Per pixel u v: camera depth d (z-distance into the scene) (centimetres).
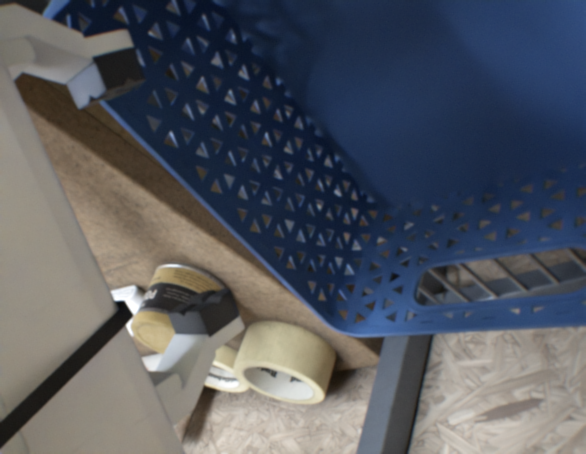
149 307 52.5
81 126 43.6
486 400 46.3
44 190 13.7
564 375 42.0
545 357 44.0
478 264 54.7
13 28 14.0
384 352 54.0
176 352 18.7
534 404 42.7
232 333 18.7
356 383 60.1
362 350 56.4
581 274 42.7
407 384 51.2
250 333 59.2
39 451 13.6
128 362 15.1
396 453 48.9
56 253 13.8
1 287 13.0
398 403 50.2
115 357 14.8
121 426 14.9
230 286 54.6
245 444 71.1
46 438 13.7
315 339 56.6
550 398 42.0
